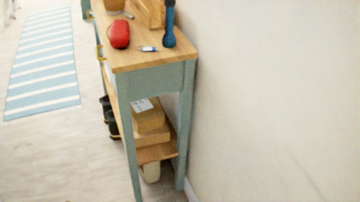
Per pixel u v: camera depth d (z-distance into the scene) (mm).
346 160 348
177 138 1050
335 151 372
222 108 742
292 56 436
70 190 1242
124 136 893
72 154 1420
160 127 1107
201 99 873
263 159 591
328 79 366
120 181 1313
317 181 422
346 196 345
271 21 466
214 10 660
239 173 720
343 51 324
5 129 1510
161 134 1084
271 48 486
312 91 406
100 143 1496
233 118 693
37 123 1579
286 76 463
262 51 515
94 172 1342
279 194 547
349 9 289
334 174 377
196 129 979
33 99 1748
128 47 775
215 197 937
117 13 953
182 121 955
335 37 333
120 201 1224
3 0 2670
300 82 430
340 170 362
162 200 1243
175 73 811
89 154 1431
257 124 589
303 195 465
